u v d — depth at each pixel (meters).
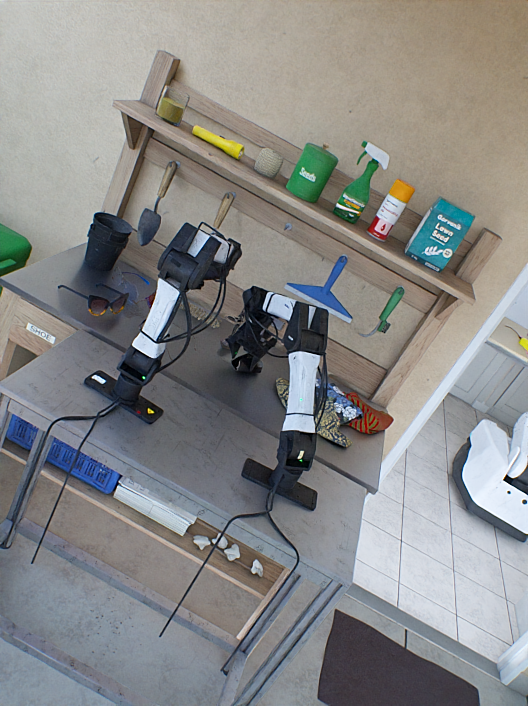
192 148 1.777
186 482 1.368
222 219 2.003
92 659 1.872
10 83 2.076
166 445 1.442
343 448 1.797
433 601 2.808
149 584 2.188
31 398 1.365
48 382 1.436
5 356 1.863
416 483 3.603
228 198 1.981
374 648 2.407
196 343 1.916
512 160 1.817
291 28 1.817
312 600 1.418
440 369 2.115
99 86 2.011
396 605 2.675
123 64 1.967
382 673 2.324
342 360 2.151
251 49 1.864
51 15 1.960
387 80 1.811
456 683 2.446
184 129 1.877
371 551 2.901
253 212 2.022
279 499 1.467
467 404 4.999
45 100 2.070
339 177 1.921
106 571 1.984
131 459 1.349
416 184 1.903
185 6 1.860
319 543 1.402
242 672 1.908
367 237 1.794
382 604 2.634
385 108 1.841
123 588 1.983
